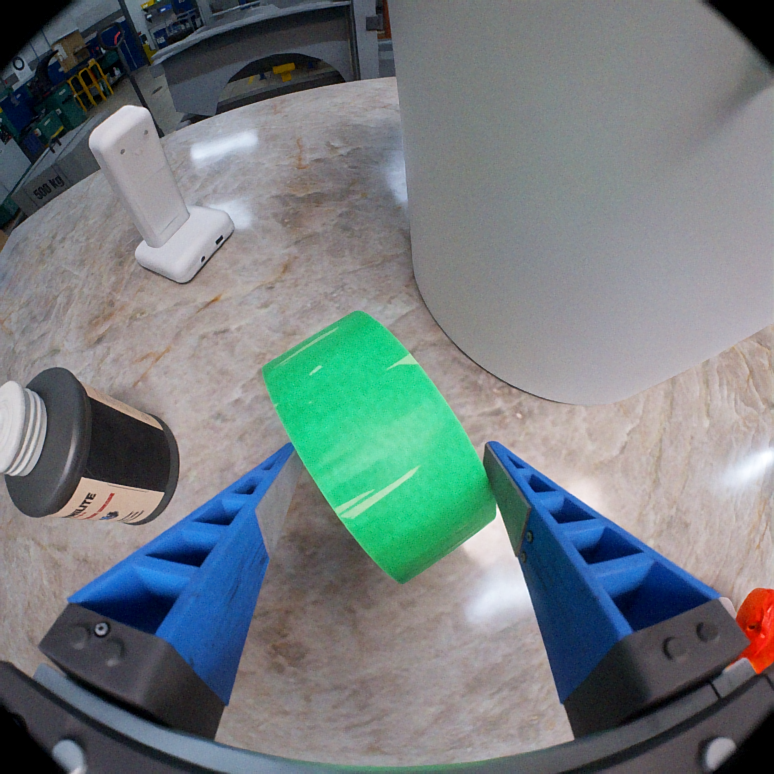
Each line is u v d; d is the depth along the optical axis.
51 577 0.179
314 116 0.384
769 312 0.077
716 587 0.163
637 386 0.175
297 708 0.156
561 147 0.073
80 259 0.312
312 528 0.201
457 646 0.171
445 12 0.060
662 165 0.057
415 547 0.107
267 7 0.715
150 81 3.259
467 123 0.092
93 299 0.282
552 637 0.057
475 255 0.146
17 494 0.109
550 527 0.068
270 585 0.188
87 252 0.315
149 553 0.056
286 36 0.838
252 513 0.077
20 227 0.390
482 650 0.169
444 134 0.106
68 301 0.286
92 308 0.277
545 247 0.110
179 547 0.065
